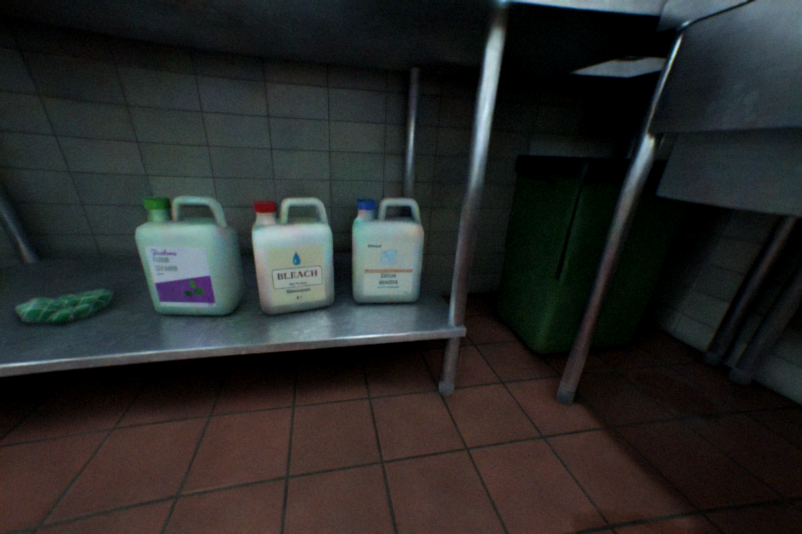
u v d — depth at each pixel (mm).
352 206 1283
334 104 1132
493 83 625
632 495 692
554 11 593
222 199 1177
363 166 1233
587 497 680
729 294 1115
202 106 1059
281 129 1129
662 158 1302
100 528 596
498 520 628
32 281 960
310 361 1040
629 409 915
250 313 848
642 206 962
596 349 1179
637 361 1124
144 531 591
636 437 828
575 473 727
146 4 689
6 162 1025
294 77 1078
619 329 1159
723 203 559
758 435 866
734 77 514
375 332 794
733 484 736
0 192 998
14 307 827
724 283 1126
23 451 729
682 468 759
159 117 1048
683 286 1244
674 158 629
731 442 838
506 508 649
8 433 769
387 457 739
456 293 802
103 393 880
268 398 885
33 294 890
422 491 671
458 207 1376
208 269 769
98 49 964
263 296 816
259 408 852
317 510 628
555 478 713
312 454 737
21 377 929
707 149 579
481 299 1512
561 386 914
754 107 493
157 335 739
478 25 670
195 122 1071
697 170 593
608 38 730
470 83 1196
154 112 1041
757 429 884
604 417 882
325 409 860
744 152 534
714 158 569
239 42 898
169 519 608
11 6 824
